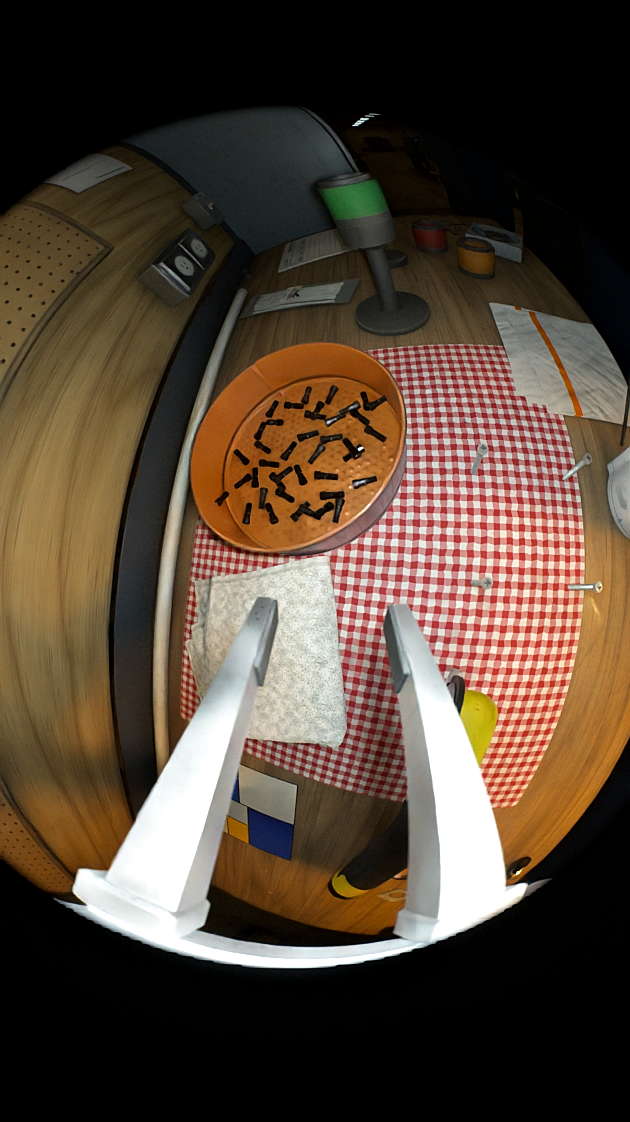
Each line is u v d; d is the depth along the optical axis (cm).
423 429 25.9
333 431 30.6
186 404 44.1
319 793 23.4
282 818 24.2
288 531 31.1
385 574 25.7
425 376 26.4
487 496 21.9
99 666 31.2
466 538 22.4
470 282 23.8
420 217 29.3
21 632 21.1
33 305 14.0
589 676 12.9
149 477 39.0
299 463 31.9
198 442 31.5
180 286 31.7
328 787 23.2
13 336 13.7
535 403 19.6
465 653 20.5
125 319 29.2
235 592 30.9
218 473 35.2
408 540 25.1
